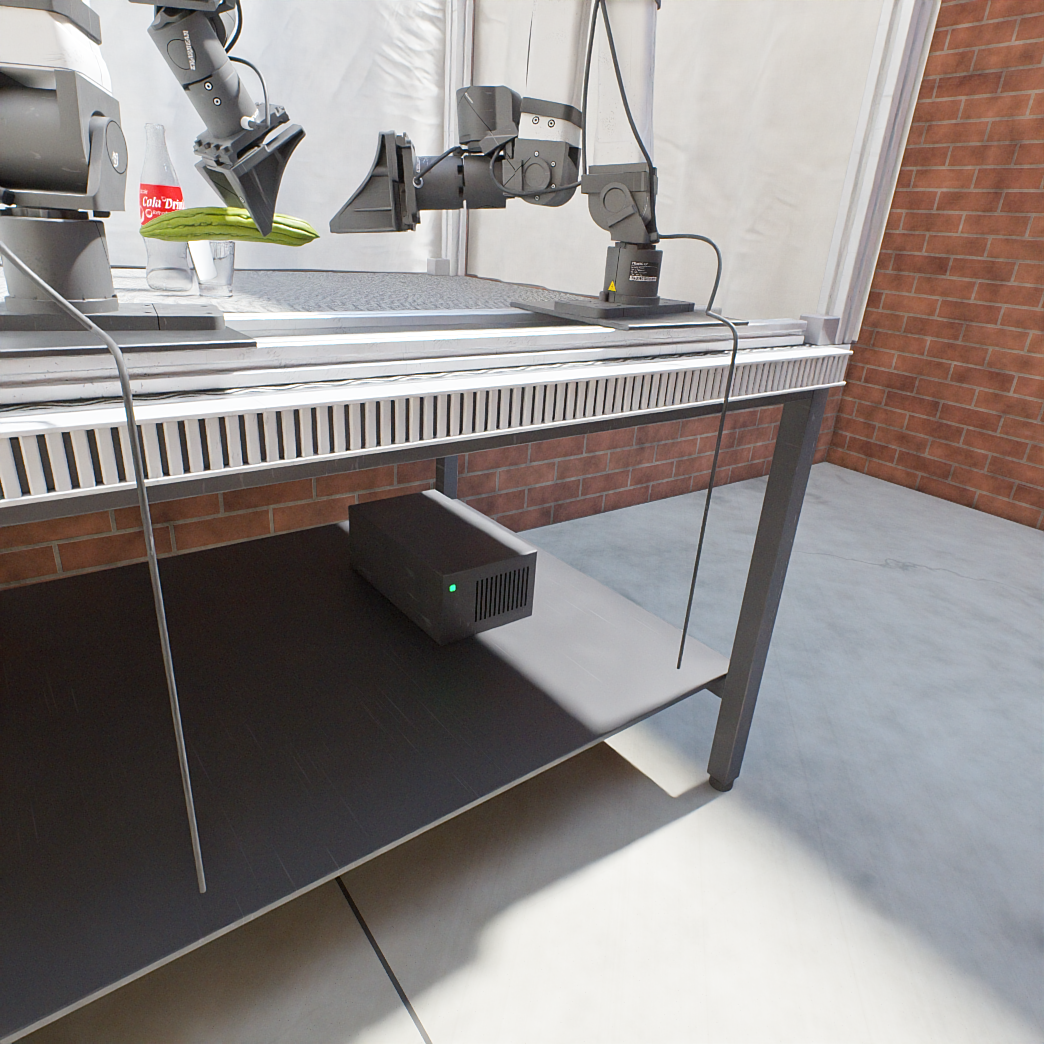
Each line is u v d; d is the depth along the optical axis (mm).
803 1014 908
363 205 808
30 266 455
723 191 1121
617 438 2379
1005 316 2562
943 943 1014
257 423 480
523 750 986
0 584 1460
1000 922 1053
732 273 1108
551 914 1016
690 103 1120
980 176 2546
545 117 755
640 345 744
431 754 967
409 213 801
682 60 1122
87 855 783
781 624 1830
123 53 1187
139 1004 865
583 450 2306
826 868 1123
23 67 437
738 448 2802
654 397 718
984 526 2595
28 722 972
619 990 920
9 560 1455
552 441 2213
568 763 1304
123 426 430
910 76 846
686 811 1214
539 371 653
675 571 2077
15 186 470
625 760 1321
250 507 1716
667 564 2118
